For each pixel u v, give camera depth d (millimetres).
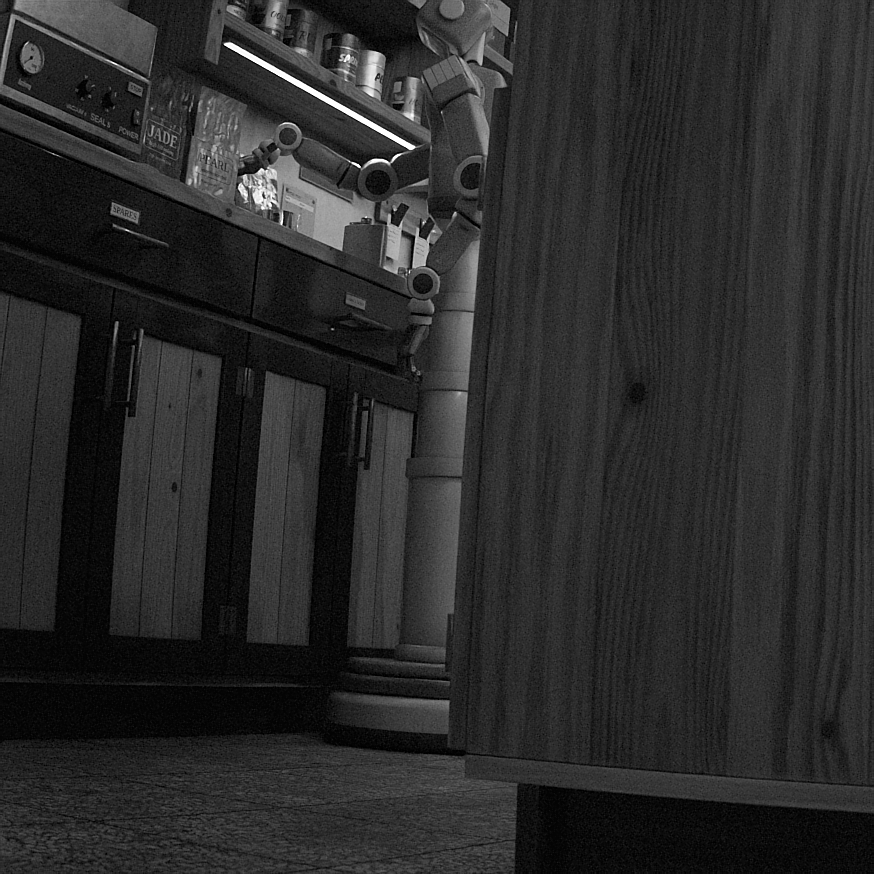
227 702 2598
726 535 1233
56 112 2108
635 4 1327
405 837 1515
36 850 1182
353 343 2867
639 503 1261
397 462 3029
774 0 1285
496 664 1282
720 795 1205
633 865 1252
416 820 1658
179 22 2781
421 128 3506
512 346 1318
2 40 1995
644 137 1306
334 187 3556
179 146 2486
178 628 2390
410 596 2727
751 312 1252
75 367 2165
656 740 1228
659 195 1293
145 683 2324
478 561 1300
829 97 1257
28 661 2050
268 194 3205
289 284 2671
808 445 1222
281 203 3365
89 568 2183
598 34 1335
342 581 2830
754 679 1210
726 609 1225
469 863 1376
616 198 1306
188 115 2551
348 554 2850
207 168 2574
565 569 1274
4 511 2022
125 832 1349
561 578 1274
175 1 2794
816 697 1192
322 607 2767
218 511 2484
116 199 2232
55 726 2184
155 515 2342
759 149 1270
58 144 2099
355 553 2886
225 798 1696
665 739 1226
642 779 1228
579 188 1319
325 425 2787
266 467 2624
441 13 2835
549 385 1301
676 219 1285
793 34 1275
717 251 1269
